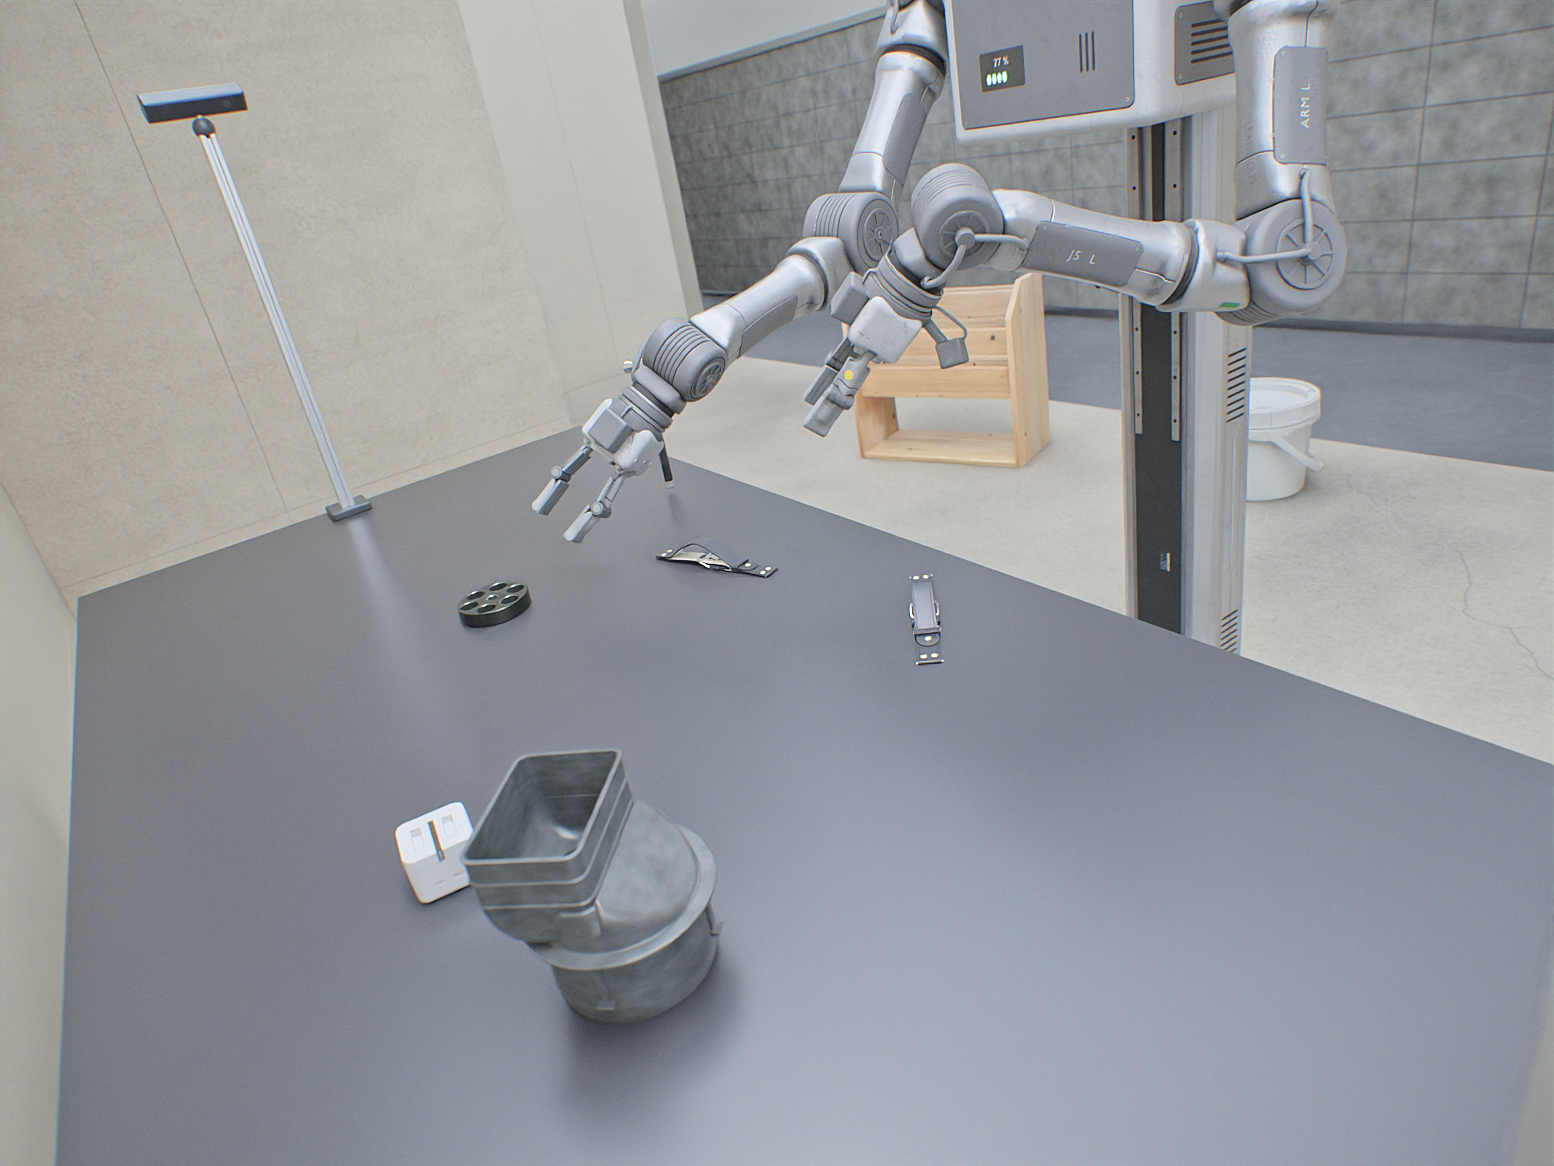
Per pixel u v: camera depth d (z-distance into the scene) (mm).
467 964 599
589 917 505
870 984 531
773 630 920
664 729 799
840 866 618
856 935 564
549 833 595
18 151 2328
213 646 1131
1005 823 626
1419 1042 446
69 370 2488
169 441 2654
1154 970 506
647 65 5317
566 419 3319
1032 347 3174
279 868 722
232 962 638
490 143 2948
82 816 839
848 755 722
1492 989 463
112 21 2369
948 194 782
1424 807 573
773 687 828
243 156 2590
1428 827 559
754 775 721
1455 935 492
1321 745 638
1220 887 547
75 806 857
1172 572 1401
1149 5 922
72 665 2126
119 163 2443
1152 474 1367
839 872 614
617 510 1303
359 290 2838
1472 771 592
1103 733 691
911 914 571
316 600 1204
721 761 745
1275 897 534
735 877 626
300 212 2700
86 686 1092
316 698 963
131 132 2442
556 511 1345
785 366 5115
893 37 1184
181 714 984
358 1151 494
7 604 1763
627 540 1197
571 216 5282
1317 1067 444
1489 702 1761
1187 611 1404
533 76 4982
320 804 790
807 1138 457
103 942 681
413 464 3055
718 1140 464
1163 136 1171
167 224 2531
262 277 1372
